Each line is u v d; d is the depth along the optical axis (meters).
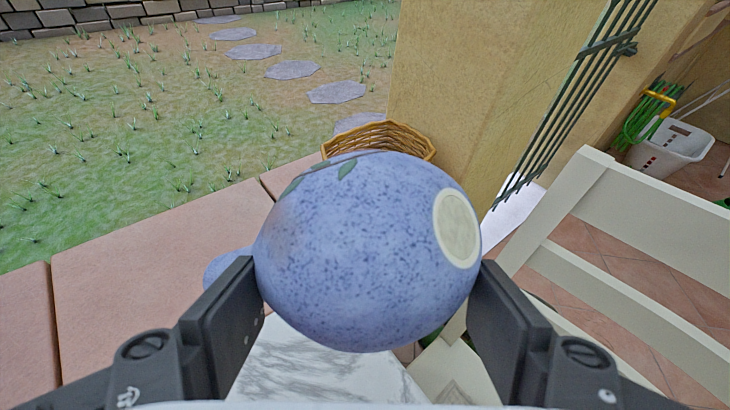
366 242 0.079
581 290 0.402
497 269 0.102
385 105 2.302
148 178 1.576
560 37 0.457
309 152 1.828
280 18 3.606
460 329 0.600
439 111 0.559
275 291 0.090
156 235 0.463
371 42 3.251
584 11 0.455
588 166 0.330
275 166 1.715
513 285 0.092
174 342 0.070
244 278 0.098
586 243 1.473
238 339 0.094
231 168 1.676
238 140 1.861
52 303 0.391
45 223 1.335
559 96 1.034
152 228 0.471
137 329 0.366
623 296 0.366
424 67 0.544
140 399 0.056
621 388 0.066
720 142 2.263
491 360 0.094
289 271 0.085
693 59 2.049
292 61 2.743
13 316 0.367
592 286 0.388
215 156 1.739
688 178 1.912
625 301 0.368
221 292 0.087
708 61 2.159
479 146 0.527
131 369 0.063
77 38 2.770
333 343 0.091
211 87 2.305
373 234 0.079
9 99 1.996
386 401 0.316
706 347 0.326
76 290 0.395
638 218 0.325
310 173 0.100
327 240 0.081
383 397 0.318
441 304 0.088
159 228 0.472
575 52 0.535
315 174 0.097
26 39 2.675
